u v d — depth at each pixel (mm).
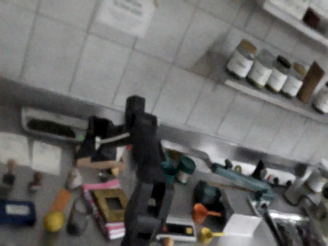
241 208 1842
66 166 1524
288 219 2200
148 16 1620
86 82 1676
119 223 1459
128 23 1602
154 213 971
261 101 2167
